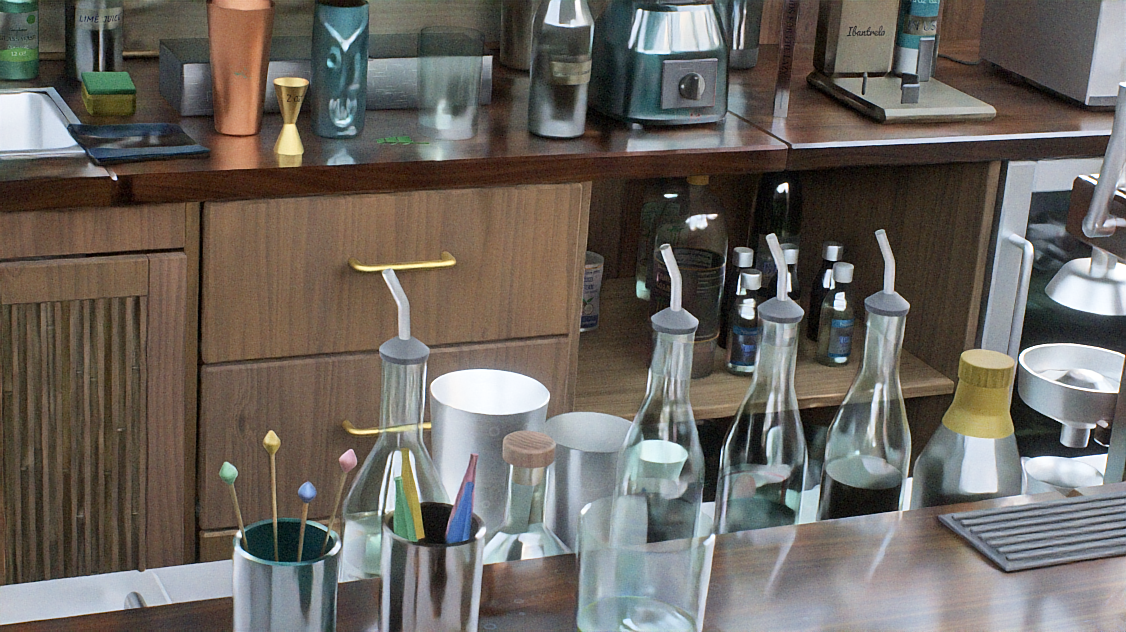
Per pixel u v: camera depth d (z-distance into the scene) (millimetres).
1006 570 1416
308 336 2798
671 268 1423
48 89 2972
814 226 3670
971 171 3225
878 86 3279
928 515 1494
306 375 2816
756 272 3228
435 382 1631
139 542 2805
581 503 1663
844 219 3577
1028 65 3454
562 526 1678
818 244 3662
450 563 1227
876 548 1437
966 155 3117
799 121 3122
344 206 2755
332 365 2827
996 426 1560
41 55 3121
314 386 2827
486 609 1313
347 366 2836
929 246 3346
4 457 2688
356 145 2820
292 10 3262
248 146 2778
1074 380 1739
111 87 2866
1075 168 3228
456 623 1244
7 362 2644
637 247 3662
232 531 2855
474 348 2906
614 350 3329
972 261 3240
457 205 2820
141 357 2716
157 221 2682
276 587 1190
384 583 1246
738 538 1436
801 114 3163
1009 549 1433
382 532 1242
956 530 1467
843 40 3279
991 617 1352
